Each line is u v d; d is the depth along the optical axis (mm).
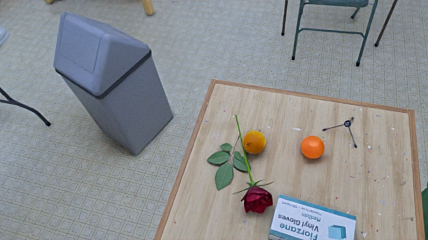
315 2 2046
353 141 973
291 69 2305
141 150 2004
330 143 992
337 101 1078
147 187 1881
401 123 1011
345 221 799
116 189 1891
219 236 862
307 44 2434
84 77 1485
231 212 896
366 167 938
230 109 1097
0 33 1640
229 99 1122
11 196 1922
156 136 2077
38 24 2850
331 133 1011
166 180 1896
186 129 2088
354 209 872
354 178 922
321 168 948
